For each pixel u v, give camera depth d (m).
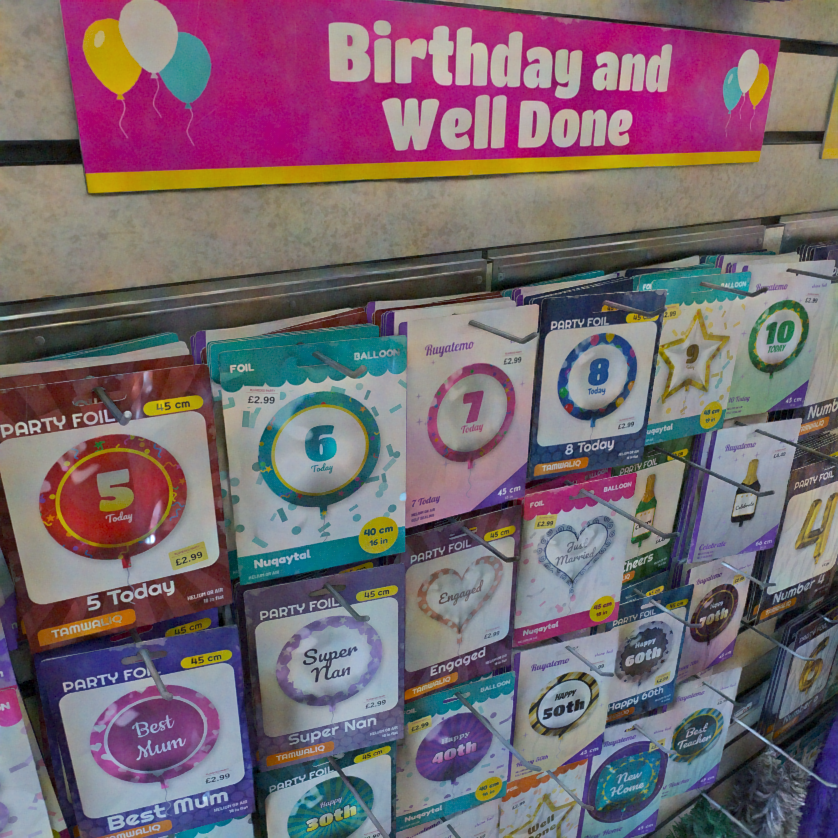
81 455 0.483
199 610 0.564
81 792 0.574
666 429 0.840
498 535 0.738
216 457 0.527
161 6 0.485
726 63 0.801
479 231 0.698
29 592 0.501
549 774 0.939
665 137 0.786
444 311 0.645
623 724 1.007
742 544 1.007
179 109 0.512
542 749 0.910
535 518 0.773
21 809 0.533
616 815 1.078
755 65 0.828
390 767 0.753
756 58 0.825
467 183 0.673
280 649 0.632
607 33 0.697
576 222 0.763
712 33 0.774
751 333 0.875
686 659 1.064
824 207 1.011
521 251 0.743
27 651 0.586
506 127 0.668
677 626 0.981
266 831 0.714
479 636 0.774
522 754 0.902
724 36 0.785
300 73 0.550
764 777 1.386
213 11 0.503
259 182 0.560
